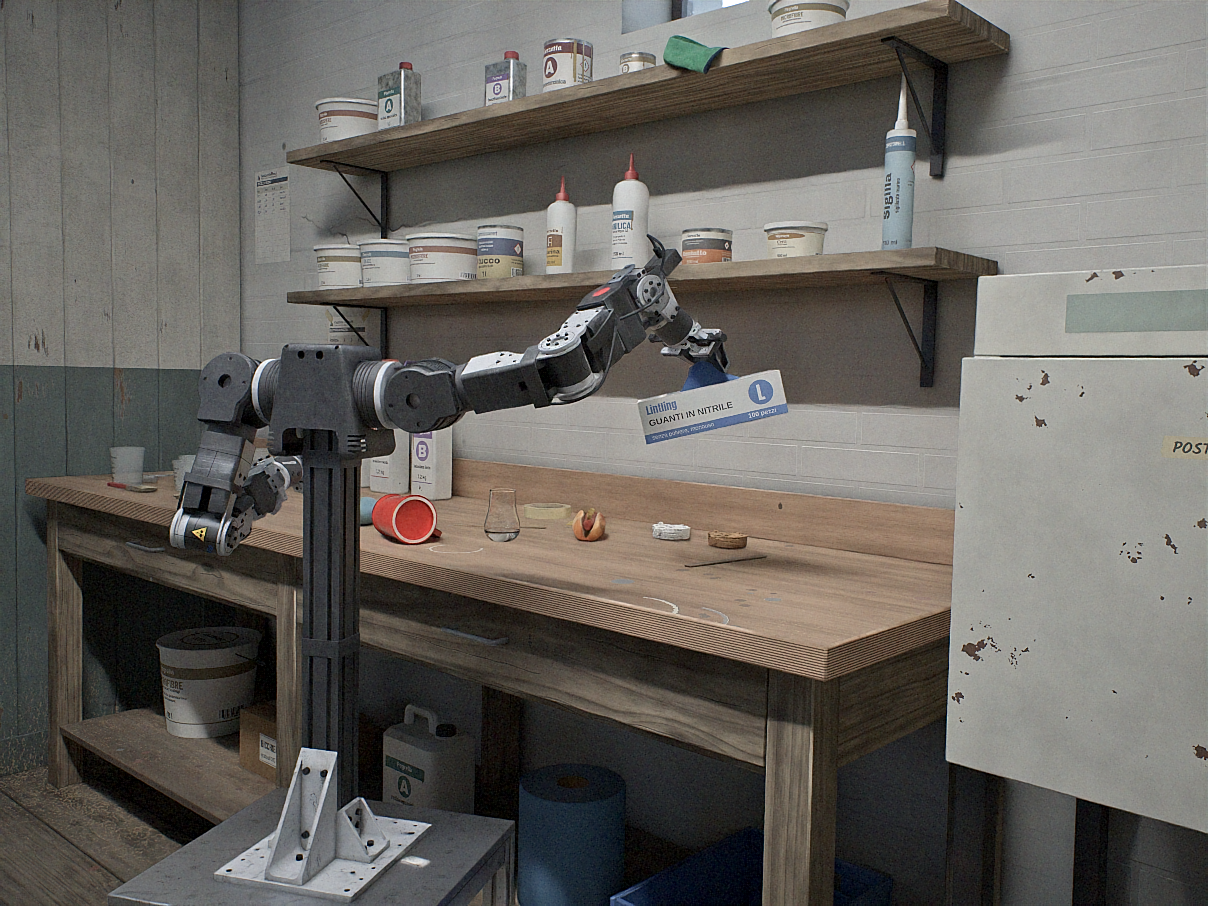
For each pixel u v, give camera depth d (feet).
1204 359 3.762
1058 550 4.116
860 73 6.438
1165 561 3.867
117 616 11.032
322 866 5.082
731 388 5.392
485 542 6.735
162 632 11.387
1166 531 3.861
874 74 6.454
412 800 7.643
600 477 8.117
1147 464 3.895
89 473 10.732
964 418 4.348
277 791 6.094
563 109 7.435
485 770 8.788
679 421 5.417
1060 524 4.108
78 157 10.482
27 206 10.173
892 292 5.985
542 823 6.566
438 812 5.841
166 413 11.269
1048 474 4.131
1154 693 3.909
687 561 6.195
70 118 10.410
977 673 4.350
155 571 8.572
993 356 4.380
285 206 11.131
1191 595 3.815
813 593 5.341
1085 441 4.036
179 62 11.158
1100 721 4.038
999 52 6.000
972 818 4.509
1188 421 3.801
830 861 4.663
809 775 4.504
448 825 5.676
